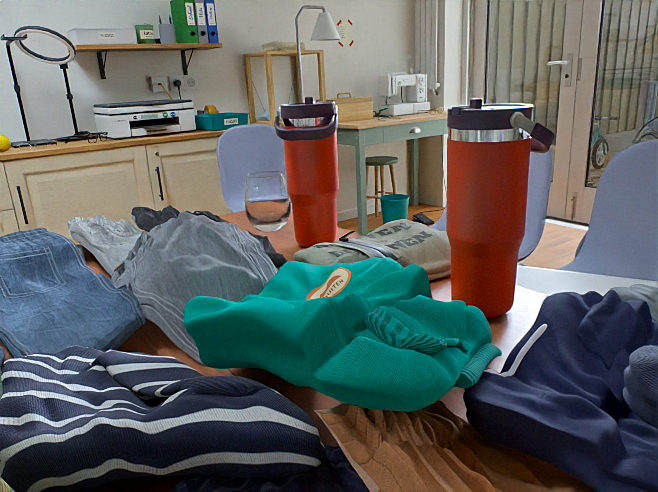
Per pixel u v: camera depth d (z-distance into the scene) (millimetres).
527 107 545
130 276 673
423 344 336
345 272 575
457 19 3878
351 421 340
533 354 456
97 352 499
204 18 2869
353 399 325
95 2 2739
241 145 2660
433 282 741
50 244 787
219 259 624
